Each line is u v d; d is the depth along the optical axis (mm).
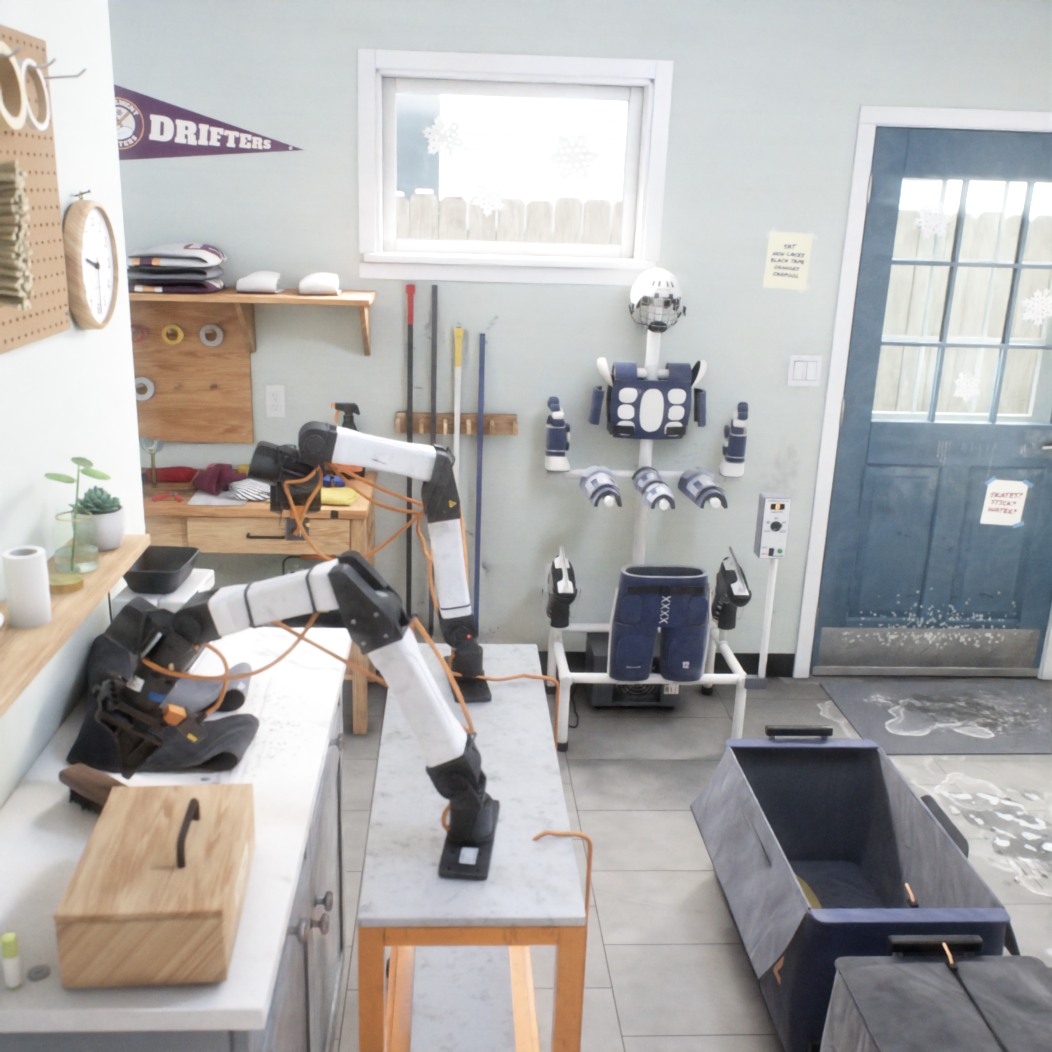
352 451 1945
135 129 3541
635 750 3639
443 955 2161
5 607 1548
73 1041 1222
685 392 3693
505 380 3843
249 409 3808
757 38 3552
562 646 3779
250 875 1441
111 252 1974
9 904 1369
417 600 4071
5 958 1212
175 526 3457
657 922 2780
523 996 2200
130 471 2200
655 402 3675
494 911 1460
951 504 4061
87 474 1693
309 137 3575
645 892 2898
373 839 1612
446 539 2026
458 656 2102
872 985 1975
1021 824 3274
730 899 2499
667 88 3573
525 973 2266
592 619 4128
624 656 3469
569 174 3764
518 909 1465
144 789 1436
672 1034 2410
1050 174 3725
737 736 3634
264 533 3459
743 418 3697
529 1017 2146
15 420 1614
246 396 3794
